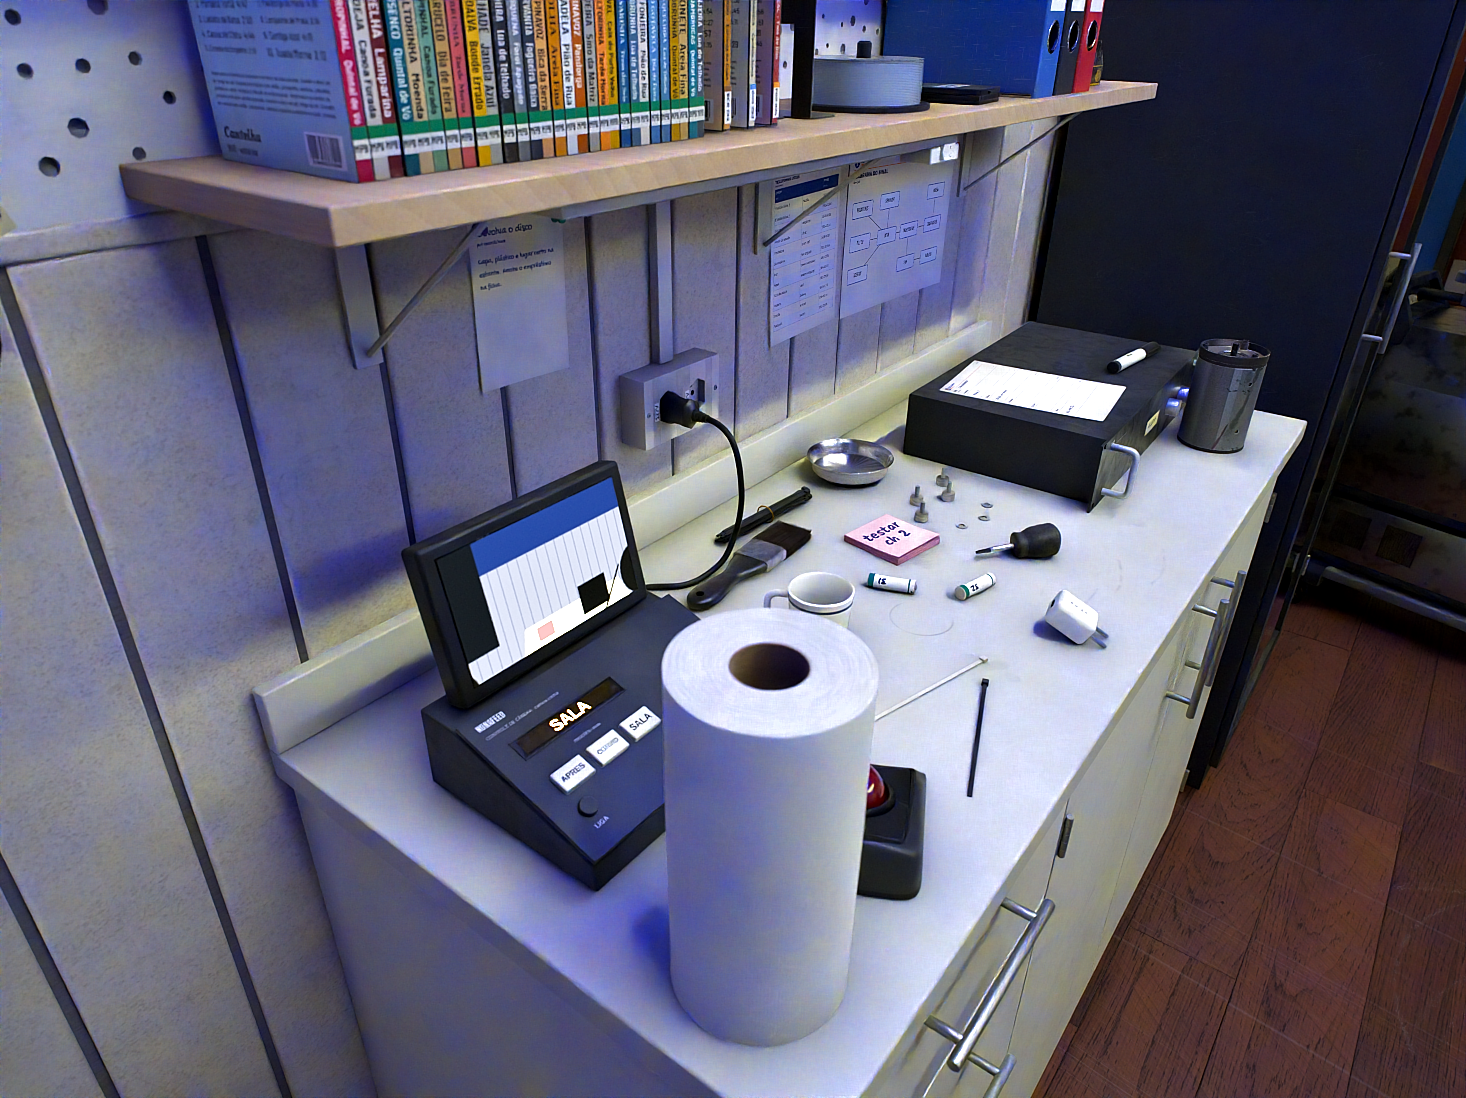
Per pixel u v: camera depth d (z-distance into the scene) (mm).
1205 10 1479
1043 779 756
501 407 874
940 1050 751
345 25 489
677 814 505
